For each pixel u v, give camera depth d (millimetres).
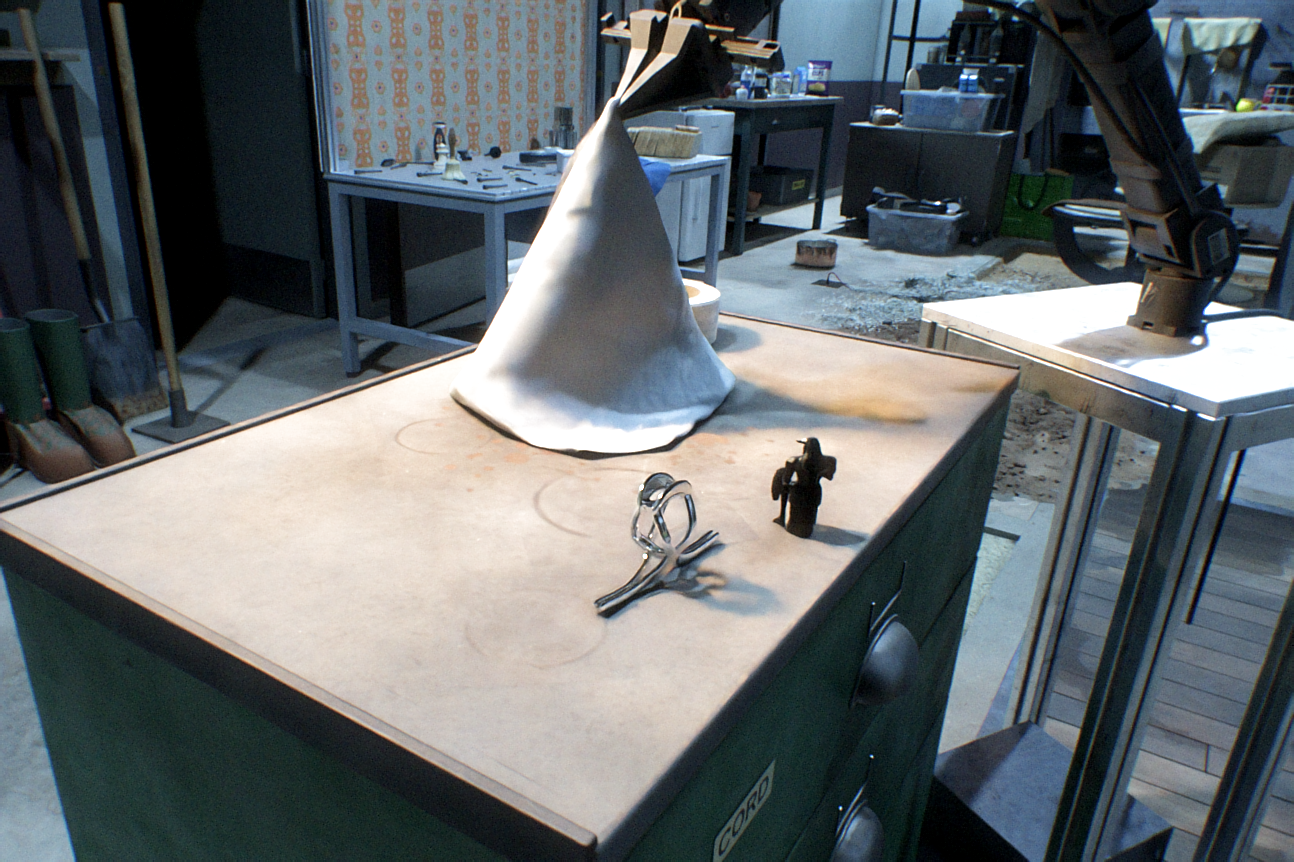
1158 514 830
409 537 555
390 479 628
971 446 790
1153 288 950
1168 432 809
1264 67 6703
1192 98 6964
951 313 1009
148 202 2629
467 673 436
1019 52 6318
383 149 3344
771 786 520
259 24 3735
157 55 5133
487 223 2854
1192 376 825
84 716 573
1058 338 927
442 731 398
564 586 510
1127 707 885
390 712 408
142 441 2802
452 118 3604
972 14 6422
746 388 827
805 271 5397
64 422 2663
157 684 503
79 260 2858
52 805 1466
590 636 467
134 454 2656
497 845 368
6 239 2817
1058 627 1332
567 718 409
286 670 427
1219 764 1646
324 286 4460
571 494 616
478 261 4419
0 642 1854
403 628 468
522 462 662
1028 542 2395
